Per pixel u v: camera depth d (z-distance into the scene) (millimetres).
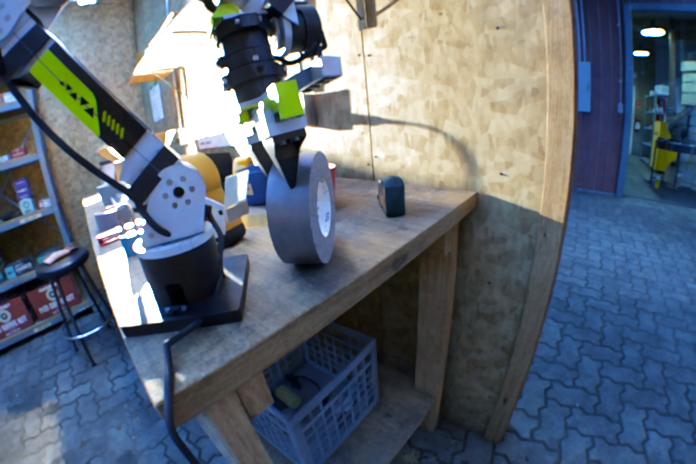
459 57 583
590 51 2835
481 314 769
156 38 999
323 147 954
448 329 782
